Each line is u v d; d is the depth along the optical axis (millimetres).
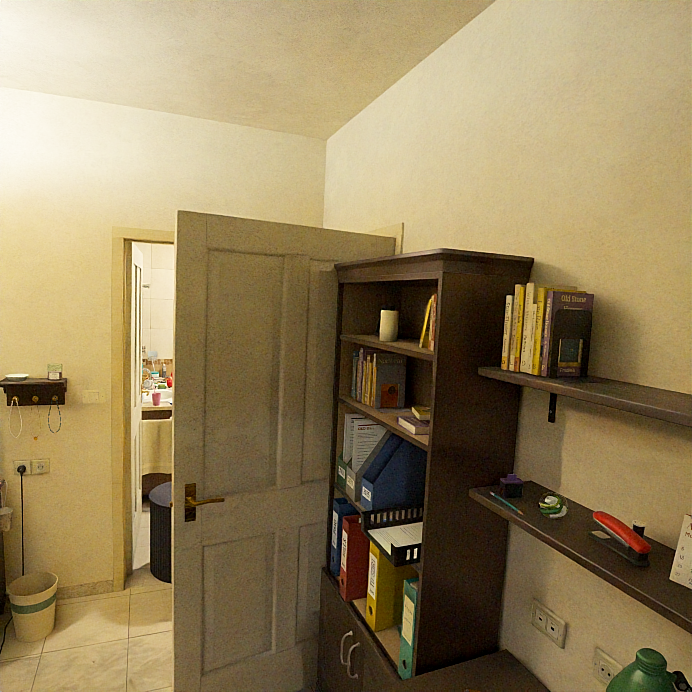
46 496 2679
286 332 1980
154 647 2426
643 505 1094
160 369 5429
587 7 1237
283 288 1964
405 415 1749
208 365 1843
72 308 2636
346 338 1950
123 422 2869
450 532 1399
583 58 1252
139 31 1858
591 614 1218
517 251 1487
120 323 2725
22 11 1727
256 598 2039
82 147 2572
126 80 2306
